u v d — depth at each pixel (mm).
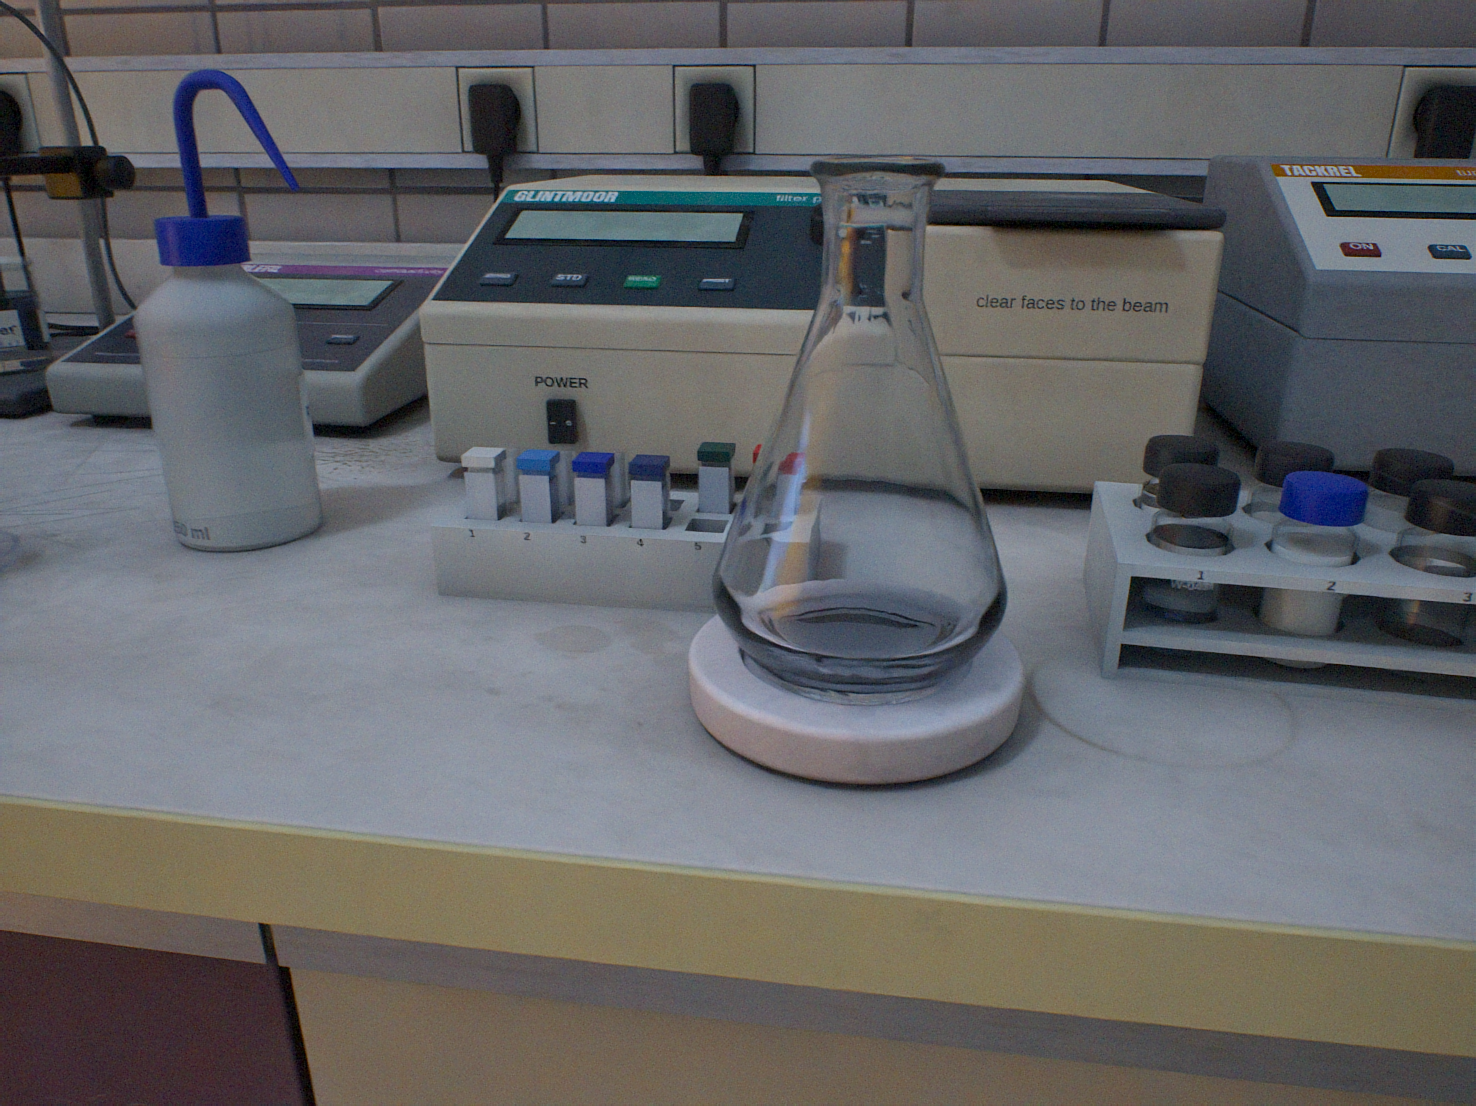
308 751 304
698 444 514
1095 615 376
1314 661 331
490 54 867
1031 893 249
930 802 283
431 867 268
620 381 508
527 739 311
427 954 317
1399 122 787
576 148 883
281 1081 353
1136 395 475
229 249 423
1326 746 309
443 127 892
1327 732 316
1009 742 311
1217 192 661
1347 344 510
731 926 261
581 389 513
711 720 305
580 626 382
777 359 494
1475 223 526
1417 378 511
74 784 288
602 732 315
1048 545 459
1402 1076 281
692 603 392
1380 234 524
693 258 533
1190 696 336
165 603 399
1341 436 526
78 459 575
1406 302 500
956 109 830
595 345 504
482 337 511
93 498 514
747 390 501
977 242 462
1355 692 333
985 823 274
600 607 398
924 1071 310
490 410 524
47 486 531
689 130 845
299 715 323
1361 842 267
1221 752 306
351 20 917
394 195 967
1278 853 263
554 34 896
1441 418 516
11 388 663
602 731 316
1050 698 335
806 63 835
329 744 308
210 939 328
